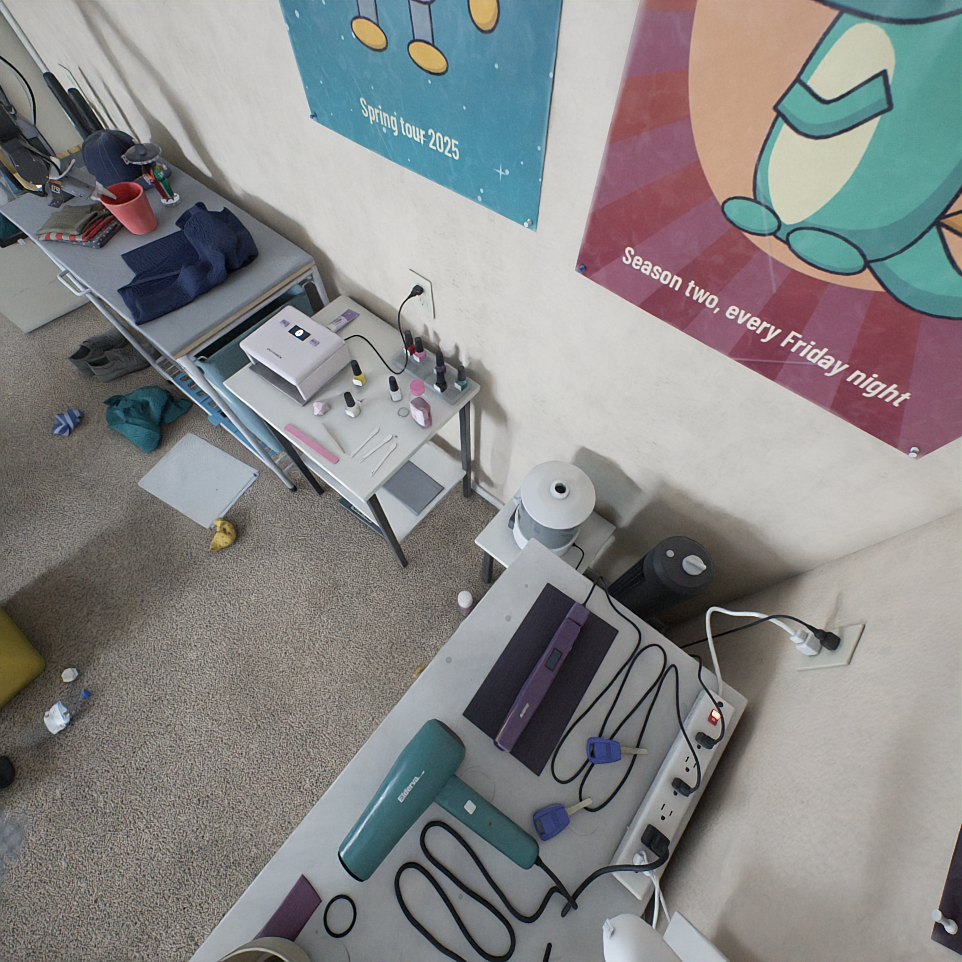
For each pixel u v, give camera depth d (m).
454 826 0.690
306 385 1.161
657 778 0.704
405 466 1.649
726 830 0.632
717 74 0.480
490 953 0.628
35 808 1.397
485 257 0.901
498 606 0.836
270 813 1.396
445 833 0.686
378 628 1.640
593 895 0.656
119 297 1.204
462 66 0.654
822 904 0.440
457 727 0.749
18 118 1.229
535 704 0.699
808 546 0.882
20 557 1.745
